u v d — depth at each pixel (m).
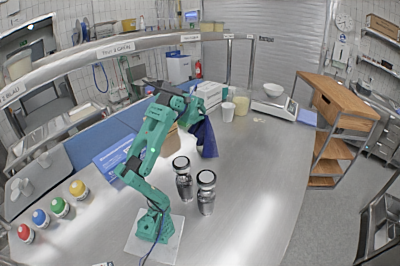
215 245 0.360
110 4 1.905
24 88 0.188
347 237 0.864
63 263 0.255
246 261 0.316
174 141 0.731
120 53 0.349
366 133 1.454
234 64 3.042
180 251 0.348
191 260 0.327
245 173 0.562
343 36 1.525
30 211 0.361
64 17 1.427
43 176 0.566
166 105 0.276
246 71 2.954
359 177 1.378
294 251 0.927
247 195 0.485
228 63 1.222
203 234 0.387
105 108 1.017
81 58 0.275
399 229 0.430
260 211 0.433
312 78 1.387
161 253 0.329
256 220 0.410
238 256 0.329
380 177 1.267
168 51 3.366
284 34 2.133
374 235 0.623
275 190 0.490
